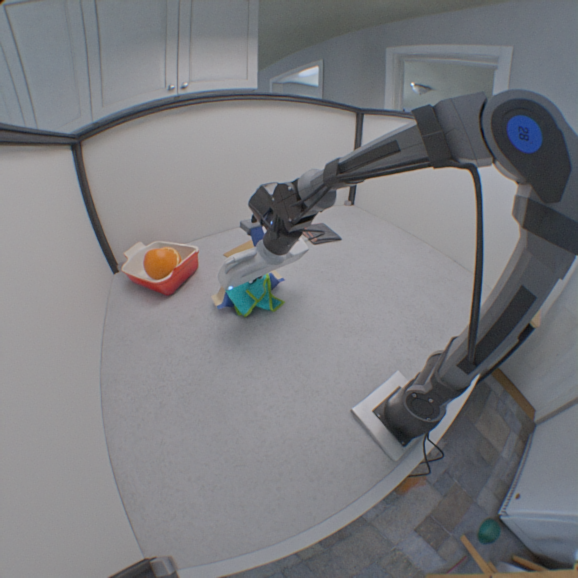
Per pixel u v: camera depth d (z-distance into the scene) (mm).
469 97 51
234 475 236
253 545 138
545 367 624
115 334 424
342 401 339
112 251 596
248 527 165
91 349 332
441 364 184
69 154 263
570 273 383
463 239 643
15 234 109
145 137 439
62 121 274
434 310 504
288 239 325
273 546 141
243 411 324
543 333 658
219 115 529
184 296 539
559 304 517
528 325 531
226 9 282
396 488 641
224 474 235
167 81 496
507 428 677
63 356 214
